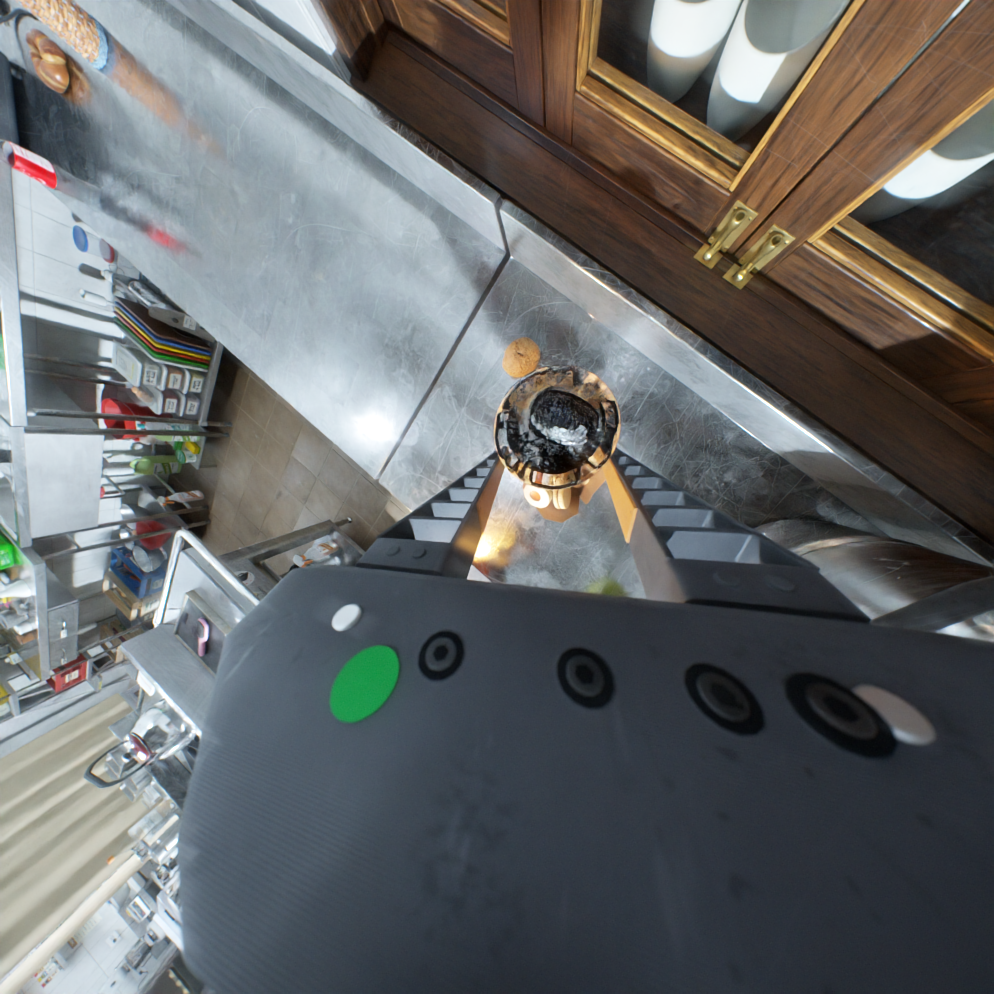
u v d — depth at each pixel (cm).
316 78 41.6
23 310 141.6
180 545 107.2
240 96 55.5
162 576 247.7
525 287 48.0
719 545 7.2
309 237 58.1
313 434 183.4
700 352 35.1
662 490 9.3
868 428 34.8
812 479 42.2
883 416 34.2
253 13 45.1
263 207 59.7
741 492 45.4
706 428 44.8
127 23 59.3
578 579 57.6
